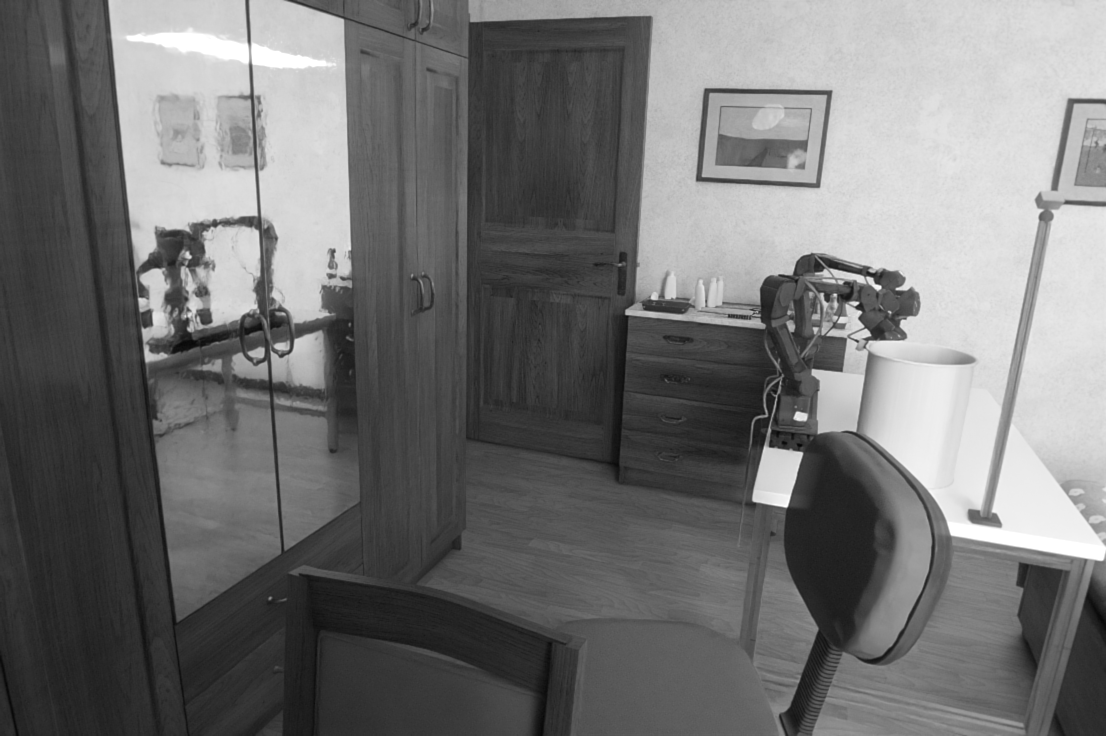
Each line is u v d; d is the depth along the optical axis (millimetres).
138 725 1451
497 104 3506
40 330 1171
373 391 2117
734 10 3263
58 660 1272
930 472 1760
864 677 2184
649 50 3210
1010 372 1522
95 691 1348
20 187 1112
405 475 2353
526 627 851
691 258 3592
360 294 1989
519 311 3722
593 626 1458
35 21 1098
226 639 1661
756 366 3132
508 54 3438
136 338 1343
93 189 1225
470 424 3977
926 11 3009
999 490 1779
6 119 1078
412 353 2286
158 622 1470
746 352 3133
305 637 951
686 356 3229
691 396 3264
